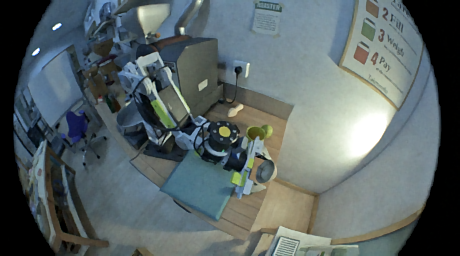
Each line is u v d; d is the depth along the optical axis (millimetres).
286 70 567
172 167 494
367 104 388
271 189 1208
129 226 765
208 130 285
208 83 633
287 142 863
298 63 511
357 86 386
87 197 785
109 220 723
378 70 257
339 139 608
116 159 1284
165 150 501
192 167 499
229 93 834
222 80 809
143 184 1135
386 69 217
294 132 778
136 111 662
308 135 730
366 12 142
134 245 635
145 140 566
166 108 279
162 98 269
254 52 589
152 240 734
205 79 593
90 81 660
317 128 664
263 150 379
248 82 727
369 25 172
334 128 593
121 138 570
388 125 325
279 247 487
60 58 489
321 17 309
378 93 308
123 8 556
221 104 816
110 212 794
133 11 267
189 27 641
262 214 1020
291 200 1105
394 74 188
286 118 732
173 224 898
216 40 527
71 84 863
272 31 471
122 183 1082
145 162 494
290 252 450
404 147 196
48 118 531
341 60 368
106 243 492
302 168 946
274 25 446
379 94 306
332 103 524
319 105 576
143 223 836
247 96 779
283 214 1004
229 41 608
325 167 800
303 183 1069
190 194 418
